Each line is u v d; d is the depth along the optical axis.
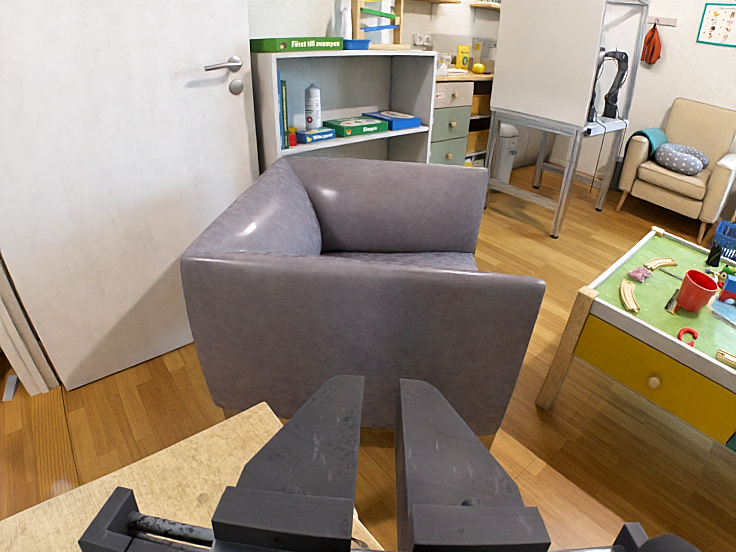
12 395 1.257
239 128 1.340
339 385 0.160
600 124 2.120
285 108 1.340
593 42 1.837
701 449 1.099
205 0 1.085
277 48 1.217
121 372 1.424
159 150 1.204
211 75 1.203
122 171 1.157
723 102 2.525
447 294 0.703
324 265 0.722
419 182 1.222
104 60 0.990
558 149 3.872
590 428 1.226
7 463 1.026
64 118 0.988
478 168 1.242
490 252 2.275
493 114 2.494
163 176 1.247
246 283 0.744
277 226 0.975
